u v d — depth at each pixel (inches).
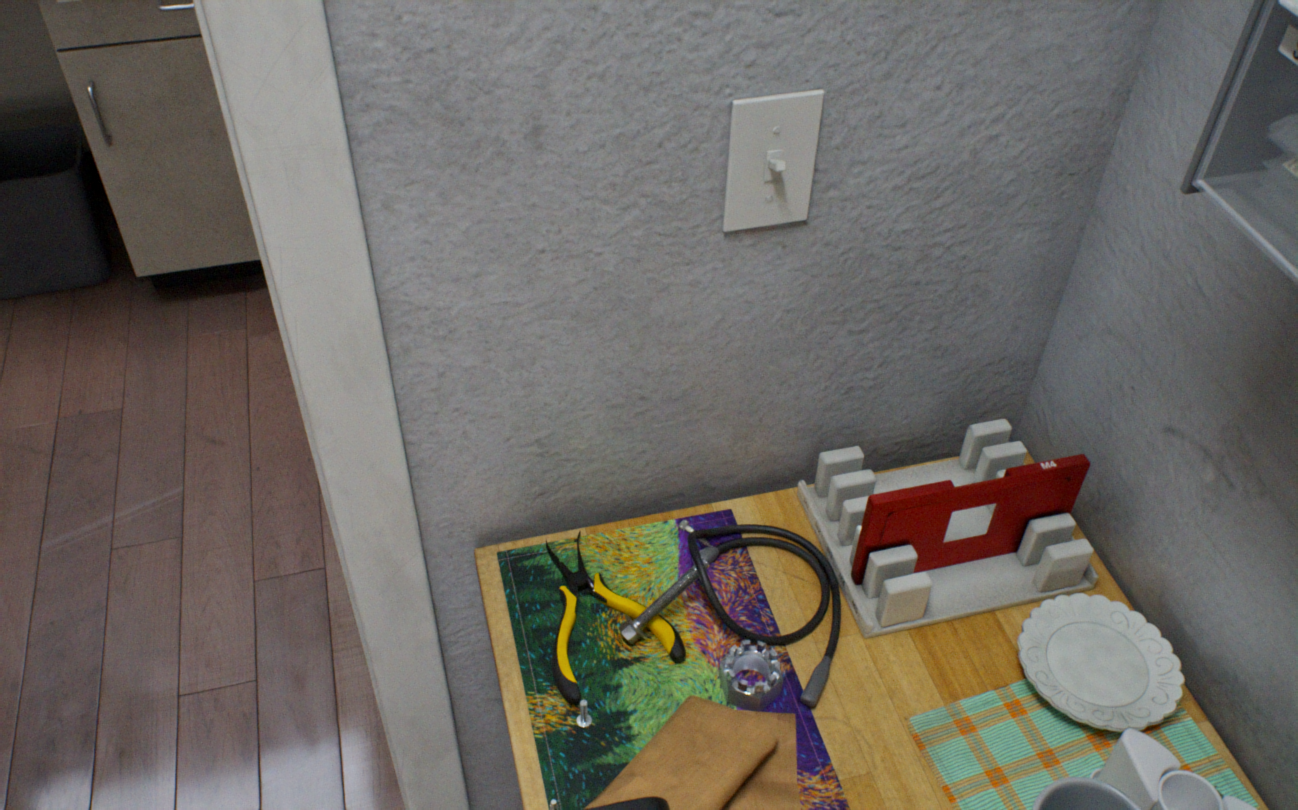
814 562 41.73
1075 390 42.55
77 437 92.85
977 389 44.74
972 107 35.52
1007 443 43.27
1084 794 32.09
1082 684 37.75
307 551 84.96
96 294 105.54
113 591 82.27
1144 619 39.15
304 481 89.78
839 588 41.29
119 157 94.04
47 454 91.52
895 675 38.79
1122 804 31.57
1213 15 32.66
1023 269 40.88
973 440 43.79
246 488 89.22
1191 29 33.61
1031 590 40.92
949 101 35.16
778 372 41.35
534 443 40.73
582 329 37.70
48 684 76.92
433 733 50.44
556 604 40.58
